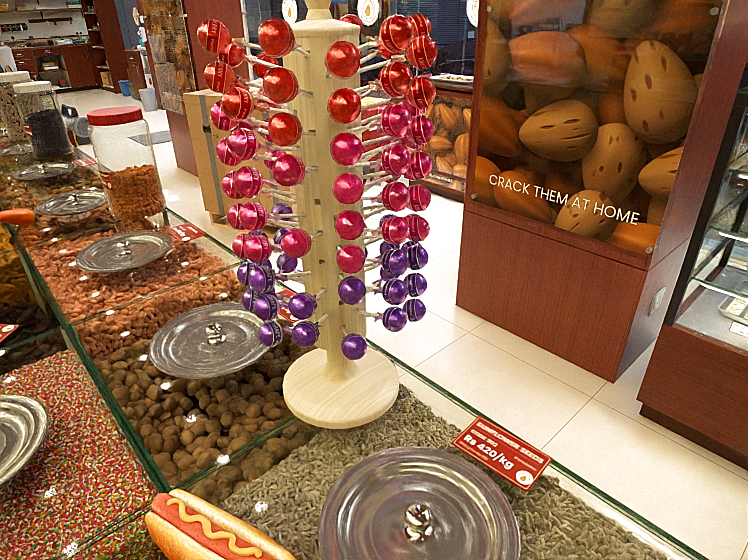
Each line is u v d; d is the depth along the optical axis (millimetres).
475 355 2108
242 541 396
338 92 361
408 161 409
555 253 1920
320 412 565
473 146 2036
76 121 5455
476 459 520
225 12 3699
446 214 3528
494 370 2019
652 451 1631
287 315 771
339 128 436
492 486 489
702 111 1454
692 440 1656
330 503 476
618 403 1835
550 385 1932
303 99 424
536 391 1904
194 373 651
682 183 1577
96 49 9561
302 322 473
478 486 490
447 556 436
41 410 591
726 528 1374
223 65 411
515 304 2162
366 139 3974
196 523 410
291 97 362
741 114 1220
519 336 2209
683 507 1441
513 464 513
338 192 395
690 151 1513
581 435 1702
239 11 3767
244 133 397
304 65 408
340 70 348
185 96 2987
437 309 2432
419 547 442
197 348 713
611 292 1797
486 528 459
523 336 2191
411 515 442
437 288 2611
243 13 3789
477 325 2305
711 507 1436
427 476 513
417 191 465
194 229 1080
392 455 527
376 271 2790
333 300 523
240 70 3950
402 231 438
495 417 1788
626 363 1949
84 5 9149
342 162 383
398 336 2240
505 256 2112
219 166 3122
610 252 1746
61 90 9678
